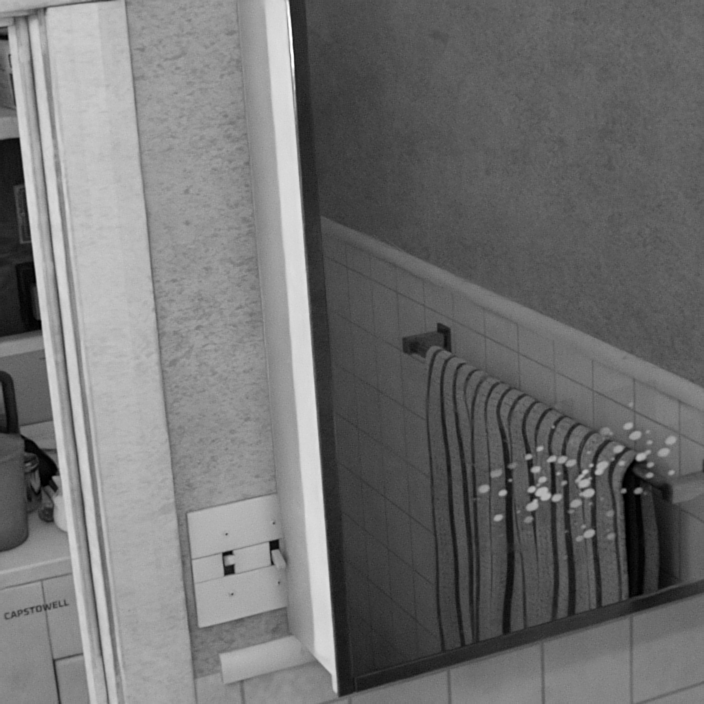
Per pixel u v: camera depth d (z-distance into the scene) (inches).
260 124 55.34
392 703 64.60
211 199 56.82
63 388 57.78
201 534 59.33
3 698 102.84
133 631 58.88
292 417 57.39
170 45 54.99
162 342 57.29
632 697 69.50
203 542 59.44
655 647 69.36
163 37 54.83
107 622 59.00
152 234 56.26
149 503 57.74
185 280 57.11
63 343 57.43
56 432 59.09
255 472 59.88
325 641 58.29
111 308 55.69
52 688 104.04
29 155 55.50
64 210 54.83
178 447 58.44
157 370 56.73
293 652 61.90
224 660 60.83
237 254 57.67
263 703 62.25
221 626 60.77
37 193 55.83
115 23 53.39
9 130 117.66
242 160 56.95
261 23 53.68
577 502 59.47
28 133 55.25
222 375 58.48
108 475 57.17
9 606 101.61
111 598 58.60
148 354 56.46
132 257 55.44
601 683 68.63
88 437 57.00
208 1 55.16
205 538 59.43
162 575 58.58
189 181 56.35
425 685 65.04
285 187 54.24
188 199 56.49
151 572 58.42
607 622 67.99
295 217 53.89
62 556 102.57
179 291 57.12
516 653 66.47
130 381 56.47
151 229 56.20
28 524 107.78
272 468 60.11
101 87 53.72
